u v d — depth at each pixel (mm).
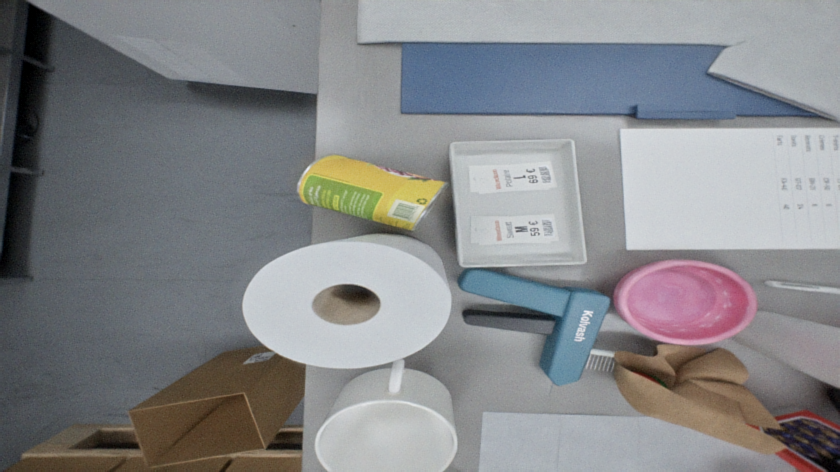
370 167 202
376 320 146
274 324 145
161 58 953
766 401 255
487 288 238
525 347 257
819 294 261
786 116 272
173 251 1152
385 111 271
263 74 996
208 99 1193
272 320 145
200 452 789
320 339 145
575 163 246
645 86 268
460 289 260
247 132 1185
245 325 1134
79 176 1170
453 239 263
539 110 266
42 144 1178
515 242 257
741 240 263
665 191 266
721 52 268
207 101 1193
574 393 255
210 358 1126
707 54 270
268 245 1155
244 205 1165
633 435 252
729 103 267
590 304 236
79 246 1152
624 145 268
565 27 267
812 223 264
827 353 194
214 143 1181
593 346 257
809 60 265
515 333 258
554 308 237
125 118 1187
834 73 265
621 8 268
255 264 1150
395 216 196
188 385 872
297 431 1088
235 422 903
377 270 147
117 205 1163
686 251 263
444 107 266
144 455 765
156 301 1139
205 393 804
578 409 254
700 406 184
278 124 1187
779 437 227
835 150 269
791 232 264
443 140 269
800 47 266
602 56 270
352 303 181
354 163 201
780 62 265
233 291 1143
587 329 235
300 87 1071
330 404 253
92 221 1159
